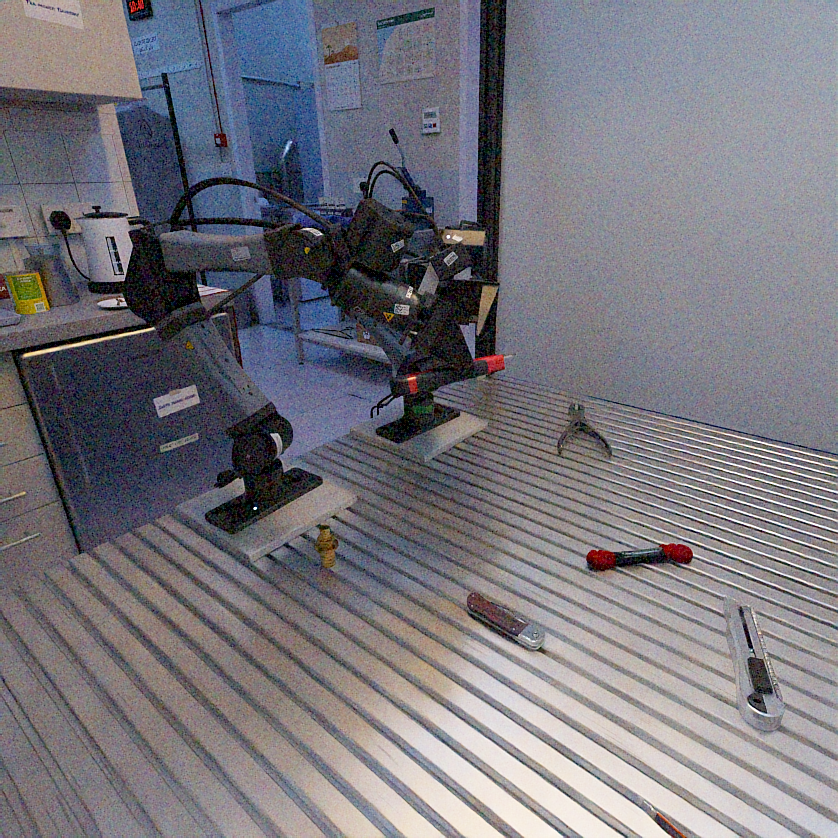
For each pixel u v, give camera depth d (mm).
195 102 4548
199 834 502
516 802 518
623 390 1327
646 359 1268
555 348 1406
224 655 678
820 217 995
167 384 1672
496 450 1139
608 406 1334
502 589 769
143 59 4808
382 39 3246
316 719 611
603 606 737
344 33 3397
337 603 769
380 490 1009
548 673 643
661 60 1071
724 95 1026
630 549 842
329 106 3654
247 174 4499
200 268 785
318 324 4958
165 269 847
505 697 616
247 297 4816
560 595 762
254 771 550
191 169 4890
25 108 1736
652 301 1219
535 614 726
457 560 828
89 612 752
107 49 1594
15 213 1748
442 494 994
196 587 789
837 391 1061
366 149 3582
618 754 566
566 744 567
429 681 637
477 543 862
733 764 548
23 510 1511
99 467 1587
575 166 1232
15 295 1501
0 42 1430
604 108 1159
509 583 780
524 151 1295
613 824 508
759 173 1029
